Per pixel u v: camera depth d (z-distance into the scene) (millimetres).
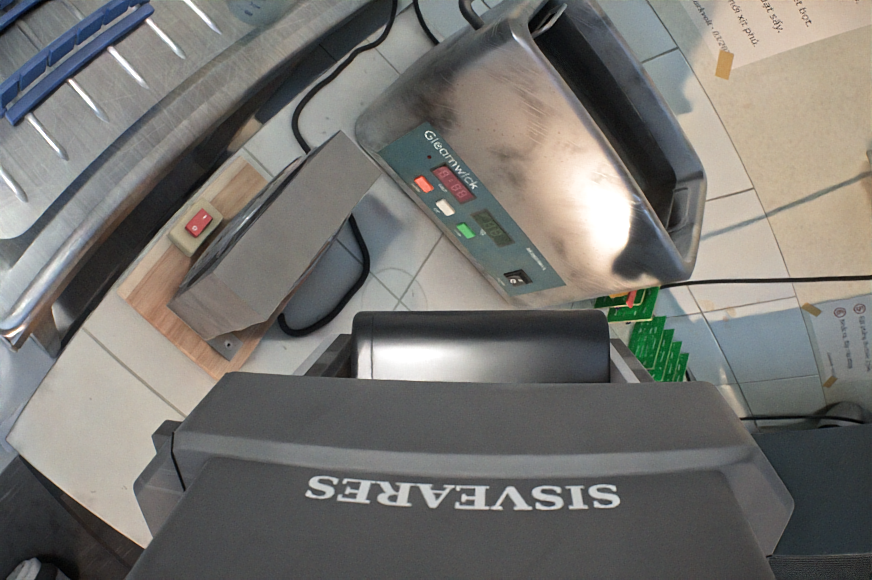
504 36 331
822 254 553
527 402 86
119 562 782
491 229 488
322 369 128
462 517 64
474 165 437
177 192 956
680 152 487
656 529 58
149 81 363
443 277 538
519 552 57
